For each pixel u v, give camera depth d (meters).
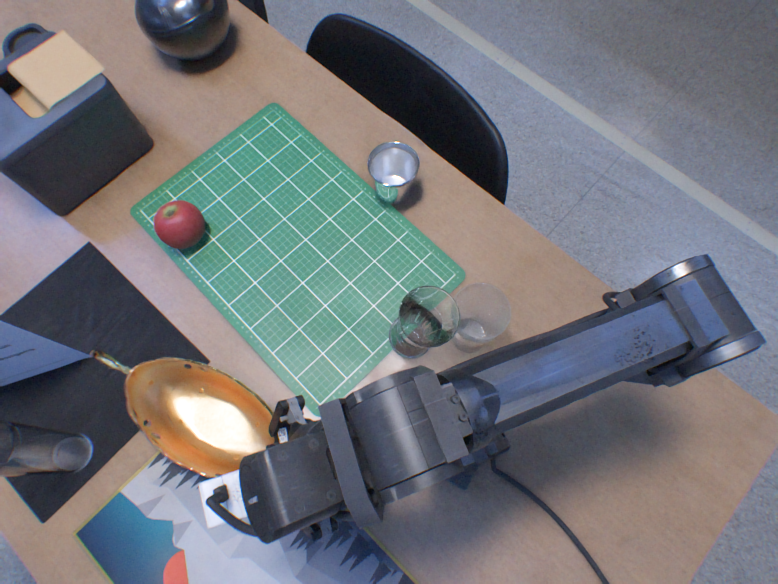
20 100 0.762
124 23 0.953
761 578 1.285
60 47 0.740
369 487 0.348
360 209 0.815
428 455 0.308
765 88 1.809
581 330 0.376
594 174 1.689
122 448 0.693
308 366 0.728
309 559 0.646
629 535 0.656
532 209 1.644
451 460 0.309
